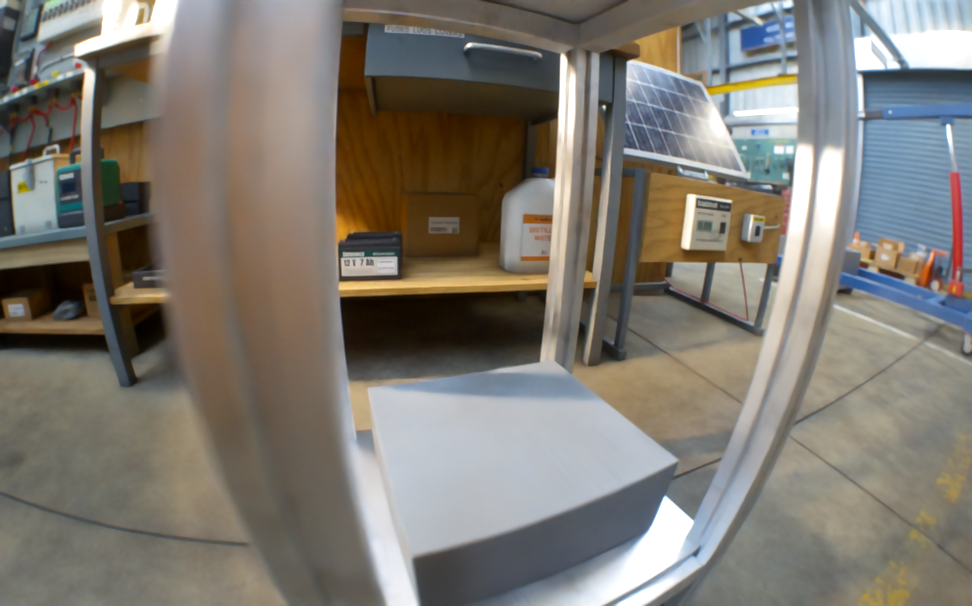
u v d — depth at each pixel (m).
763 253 1.136
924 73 2.369
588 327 1.021
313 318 0.081
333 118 0.355
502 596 0.264
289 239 0.075
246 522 0.087
